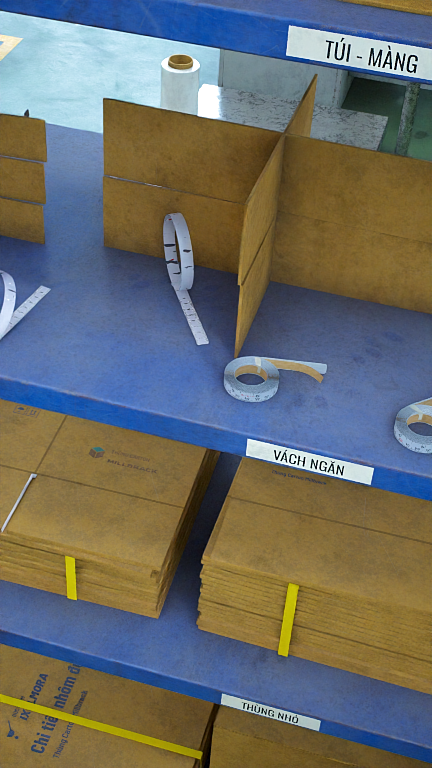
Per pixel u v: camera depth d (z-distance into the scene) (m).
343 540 1.290
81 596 1.382
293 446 1.017
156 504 1.383
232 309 1.167
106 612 1.374
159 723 1.644
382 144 3.486
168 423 1.043
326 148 1.089
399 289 1.171
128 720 1.645
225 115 3.342
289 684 1.310
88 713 1.650
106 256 1.228
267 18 0.766
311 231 1.155
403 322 1.166
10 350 1.096
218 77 3.608
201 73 3.798
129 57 3.862
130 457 1.443
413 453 1.016
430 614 1.221
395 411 1.059
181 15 0.782
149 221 1.204
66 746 1.607
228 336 1.132
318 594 1.257
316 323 1.157
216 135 1.116
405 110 3.111
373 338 1.143
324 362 1.109
